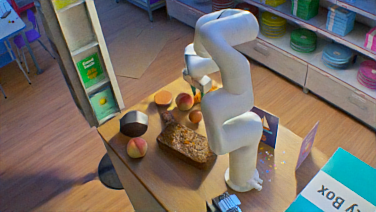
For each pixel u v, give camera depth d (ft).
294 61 8.648
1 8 11.513
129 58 11.169
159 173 3.997
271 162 3.936
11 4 16.317
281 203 3.503
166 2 12.388
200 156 3.891
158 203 3.803
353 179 2.910
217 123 2.893
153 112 4.814
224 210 3.008
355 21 7.764
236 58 2.752
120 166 4.701
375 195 2.743
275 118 3.746
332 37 7.438
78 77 5.385
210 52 2.799
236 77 2.821
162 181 3.905
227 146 3.035
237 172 3.518
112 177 7.440
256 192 3.651
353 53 8.366
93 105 5.847
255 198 3.595
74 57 5.189
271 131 3.932
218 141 2.990
